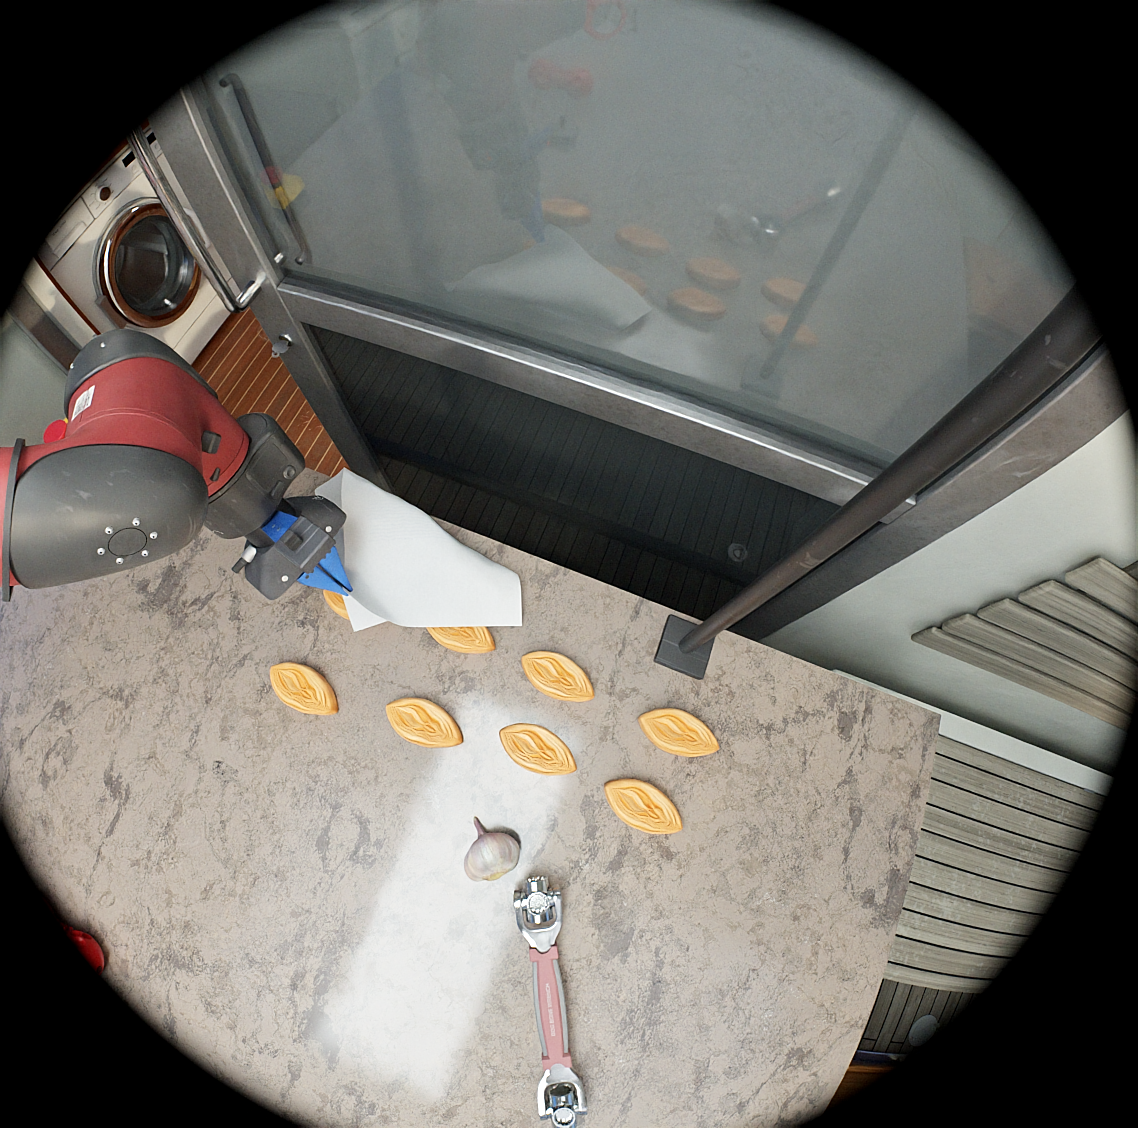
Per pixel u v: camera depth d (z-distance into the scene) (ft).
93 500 0.794
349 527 2.050
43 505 0.736
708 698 1.978
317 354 2.460
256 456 1.372
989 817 2.998
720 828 1.824
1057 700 2.691
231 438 1.290
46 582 0.811
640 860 1.787
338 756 1.882
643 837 1.812
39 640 1.986
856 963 1.664
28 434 4.497
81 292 4.134
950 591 2.373
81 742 1.857
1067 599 1.895
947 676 3.220
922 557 2.237
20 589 2.058
